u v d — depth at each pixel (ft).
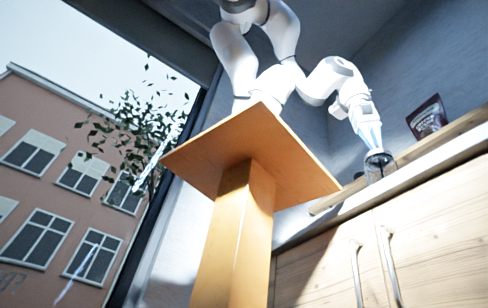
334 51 8.178
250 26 3.632
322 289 2.426
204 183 2.673
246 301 1.716
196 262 3.644
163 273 3.361
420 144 3.846
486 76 4.440
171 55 5.918
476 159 1.875
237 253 1.806
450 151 1.951
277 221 4.766
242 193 2.134
